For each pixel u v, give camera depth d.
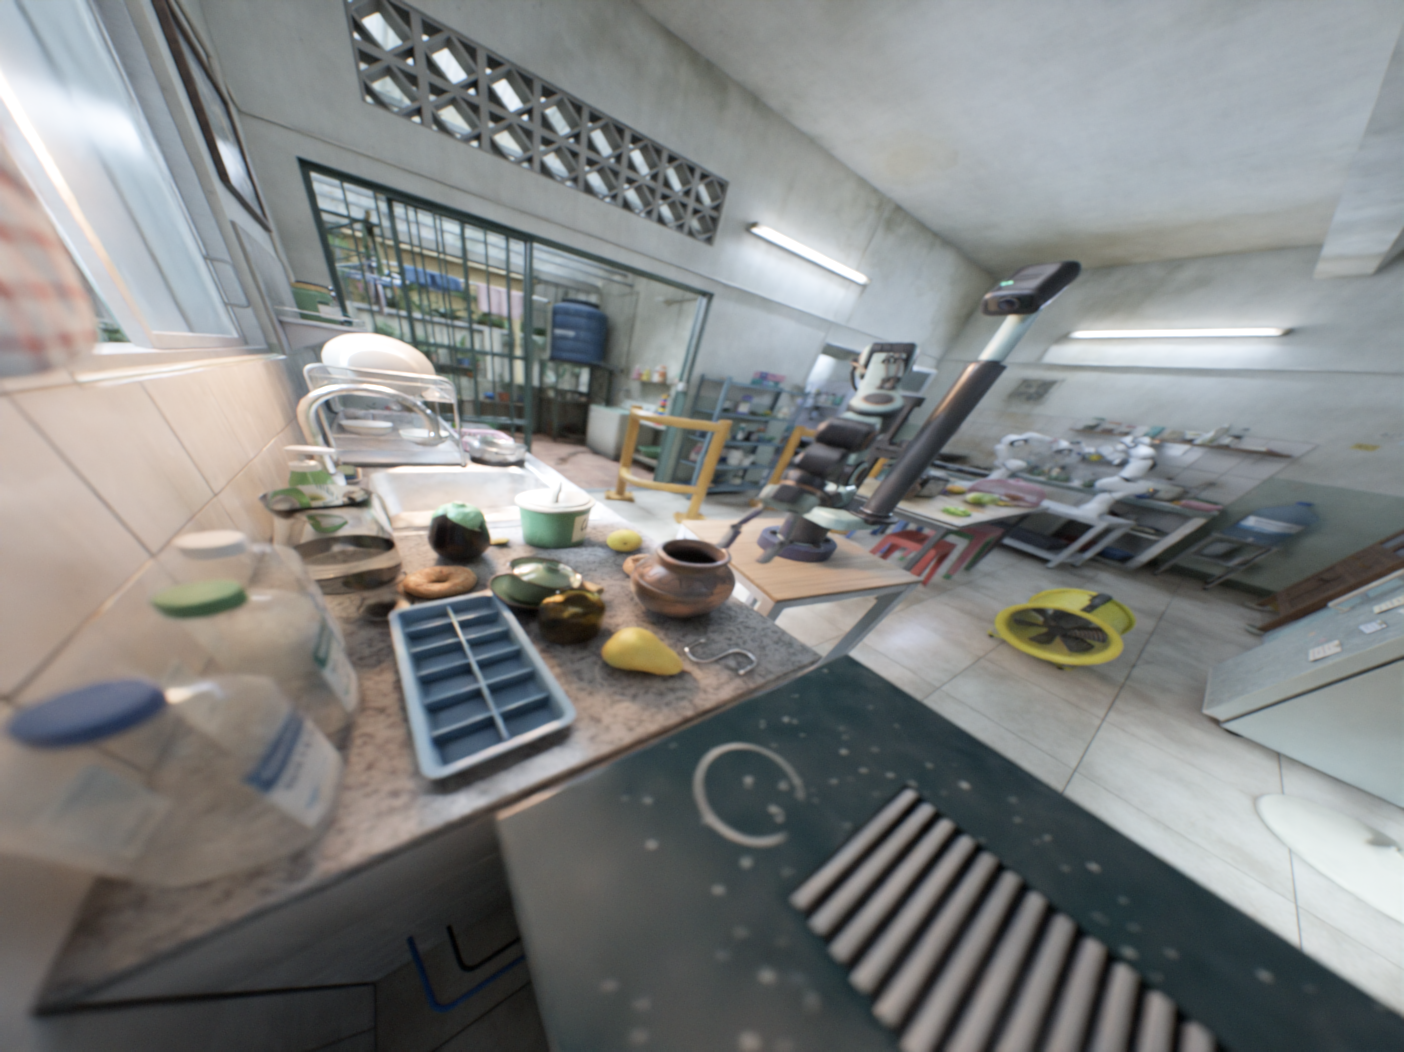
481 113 1.531
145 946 0.201
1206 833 0.992
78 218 0.411
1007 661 1.620
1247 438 2.805
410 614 0.456
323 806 0.252
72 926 0.204
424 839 0.267
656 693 0.412
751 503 3.408
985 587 2.357
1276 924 0.814
